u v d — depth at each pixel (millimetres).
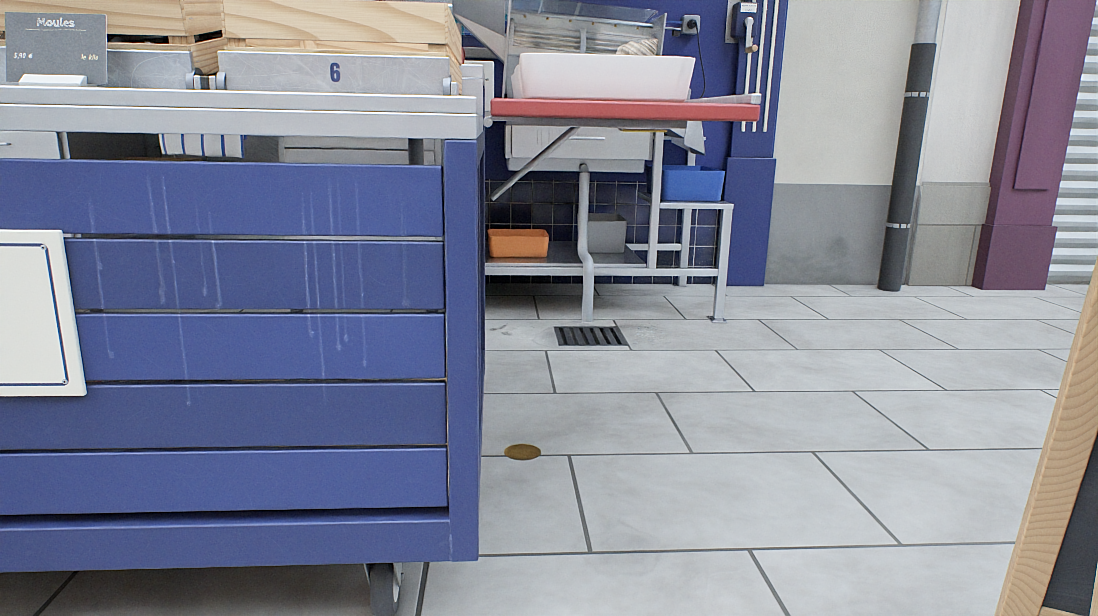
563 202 3409
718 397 2094
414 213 886
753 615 1168
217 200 865
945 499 1546
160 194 858
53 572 1239
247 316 903
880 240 3571
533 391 2110
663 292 3370
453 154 865
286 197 870
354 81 890
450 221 885
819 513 1480
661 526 1420
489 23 2794
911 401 2095
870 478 1631
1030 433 1891
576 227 3444
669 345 2572
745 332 2752
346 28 888
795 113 3381
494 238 2912
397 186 876
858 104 3392
